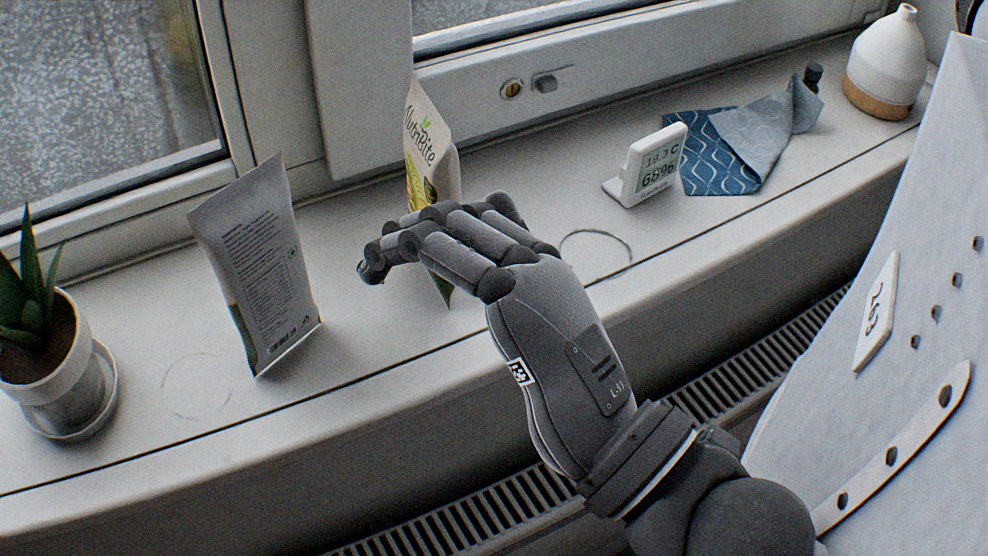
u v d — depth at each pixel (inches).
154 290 21.98
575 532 31.08
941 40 36.62
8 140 18.17
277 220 17.11
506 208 15.35
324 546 27.28
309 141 24.35
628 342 28.77
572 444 11.61
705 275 24.86
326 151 24.32
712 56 32.22
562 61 27.40
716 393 32.38
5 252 19.50
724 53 32.58
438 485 28.53
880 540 9.34
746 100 32.74
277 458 18.21
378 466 24.71
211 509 21.00
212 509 21.03
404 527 26.37
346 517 26.32
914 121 32.67
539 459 32.37
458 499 27.81
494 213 14.67
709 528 10.84
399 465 25.48
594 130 30.20
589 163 28.57
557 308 12.64
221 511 21.40
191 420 18.45
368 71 22.97
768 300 35.22
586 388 12.05
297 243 18.19
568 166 28.35
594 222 26.08
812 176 28.82
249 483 21.13
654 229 25.98
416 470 26.49
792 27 34.34
